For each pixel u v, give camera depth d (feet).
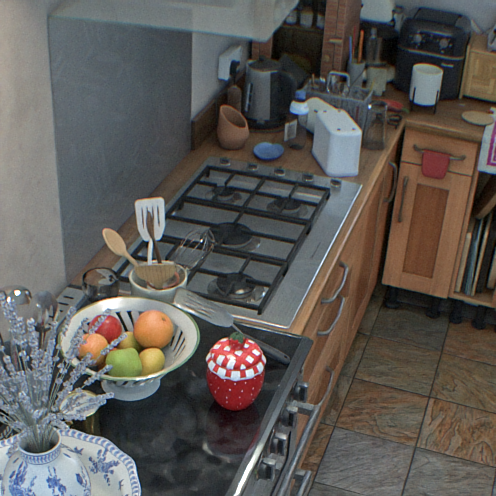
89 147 7.335
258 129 10.201
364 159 9.740
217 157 9.582
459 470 10.584
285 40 11.350
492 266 11.816
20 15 5.712
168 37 8.211
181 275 7.022
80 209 7.520
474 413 11.326
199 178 9.088
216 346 6.285
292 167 9.501
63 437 5.776
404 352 12.170
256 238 8.474
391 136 10.249
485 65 10.890
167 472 6.054
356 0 10.354
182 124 9.249
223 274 7.776
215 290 7.809
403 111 10.846
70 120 6.867
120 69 7.440
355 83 10.574
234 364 6.163
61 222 7.279
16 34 5.747
